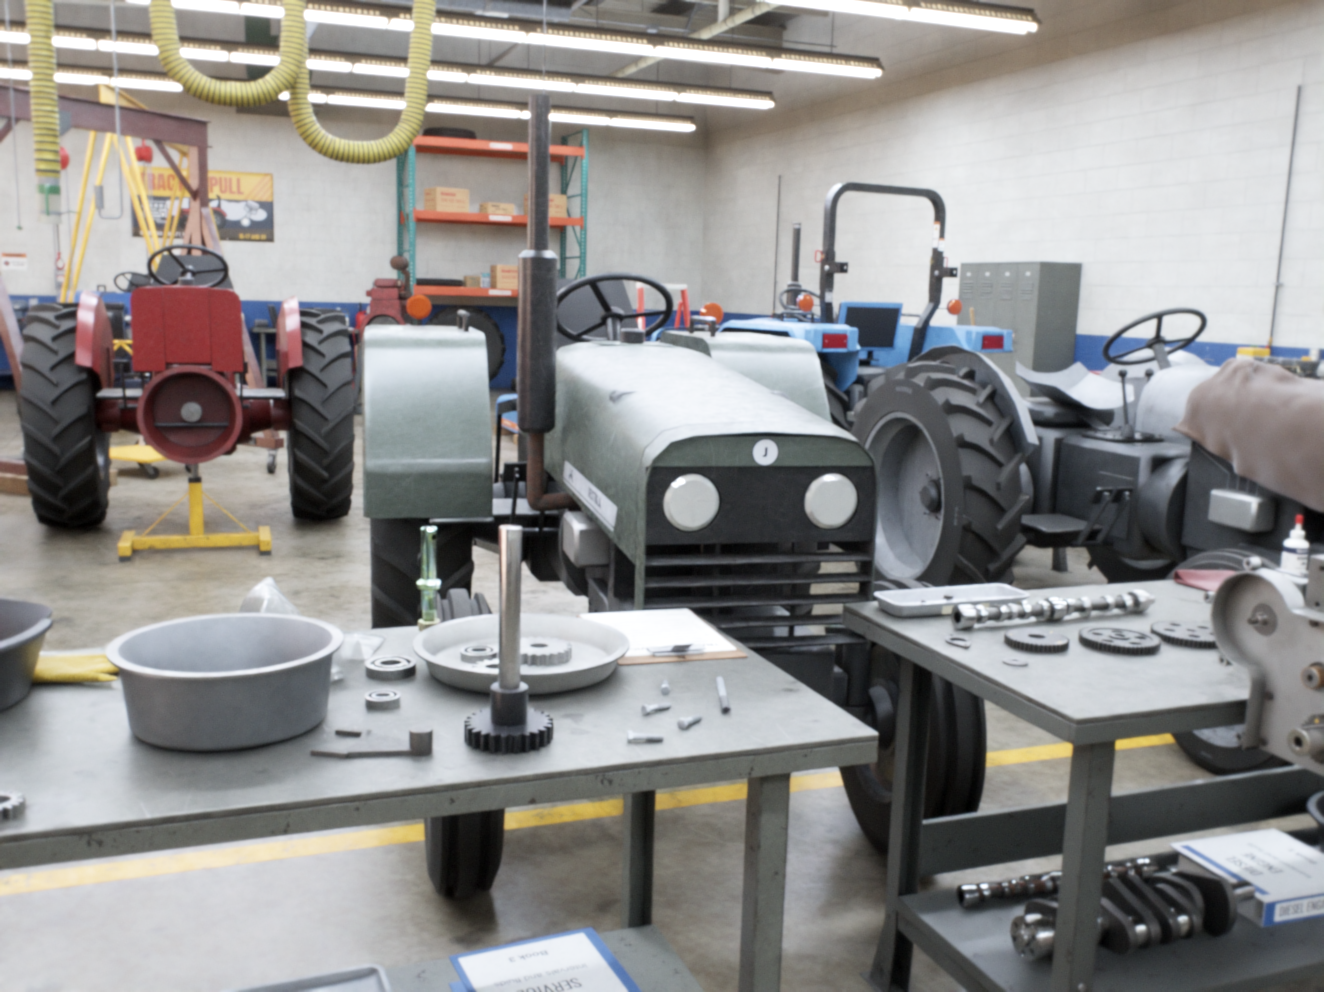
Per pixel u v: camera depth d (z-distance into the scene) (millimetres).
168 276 7309
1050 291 10997
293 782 1545
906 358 7964
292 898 2962
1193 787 2808
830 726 1803
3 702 1756
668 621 2336
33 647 1808
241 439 7407
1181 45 9898
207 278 7379
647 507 2477
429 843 2926
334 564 6492
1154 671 2121
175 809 1457
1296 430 4072
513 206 17192
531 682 1880
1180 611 2545
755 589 3086
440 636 2093
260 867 3113
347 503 7486
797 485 2540
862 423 5719
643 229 18720
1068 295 11073
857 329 7591
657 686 1963
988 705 4526
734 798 3623
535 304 3365
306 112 6738
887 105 14010
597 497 2981
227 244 16676
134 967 2646
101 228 16101
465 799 1571
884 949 2616
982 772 2945
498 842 2735
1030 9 10132
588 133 17042
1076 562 7080
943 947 2398
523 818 3444
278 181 16770
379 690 1858
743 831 3403
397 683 1941
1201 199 9760
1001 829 2629
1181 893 2408
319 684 1714
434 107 15584
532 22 11114
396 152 6957
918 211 13497
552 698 1891
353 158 6872
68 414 6636
